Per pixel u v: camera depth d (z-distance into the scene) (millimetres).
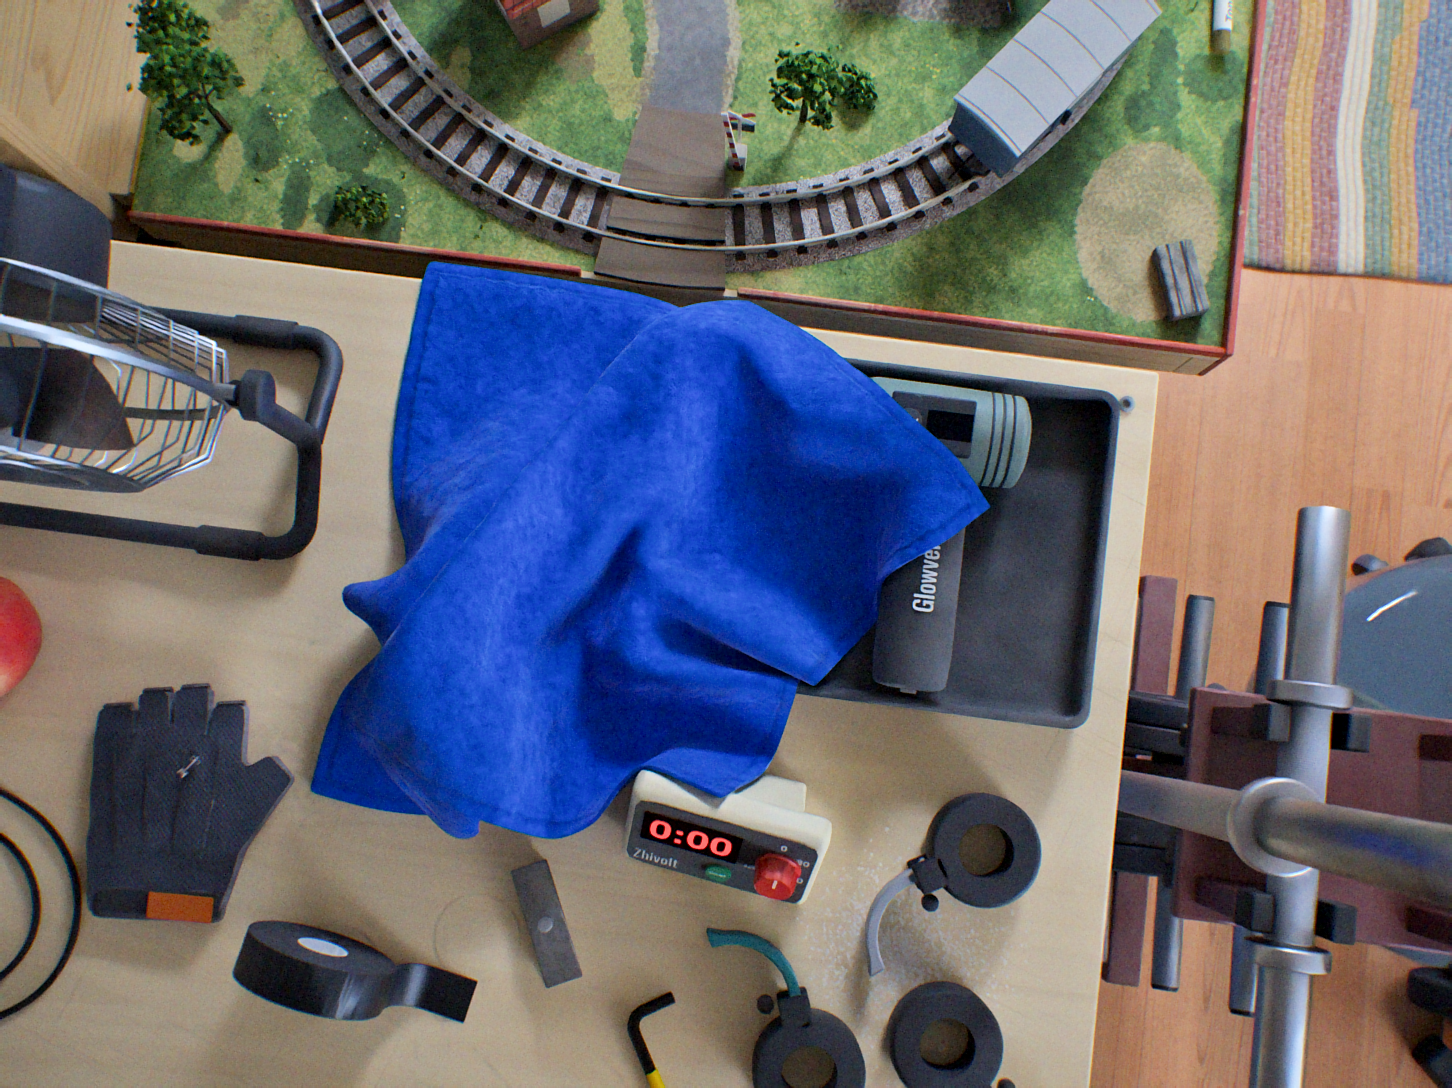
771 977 842
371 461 879
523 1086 836
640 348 853
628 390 851
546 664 842
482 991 842
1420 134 1827
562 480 834
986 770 855
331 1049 839
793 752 857
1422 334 1802
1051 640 858
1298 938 827
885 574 826
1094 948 843
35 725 862
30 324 627
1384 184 1817
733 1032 839
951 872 821
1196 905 931
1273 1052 821
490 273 893
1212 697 946
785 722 845
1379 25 1844
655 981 842
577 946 845
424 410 879
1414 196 1815
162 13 959
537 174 1020
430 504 839
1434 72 1837
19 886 851
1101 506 844
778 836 786
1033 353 1057
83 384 646
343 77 1030
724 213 1009
